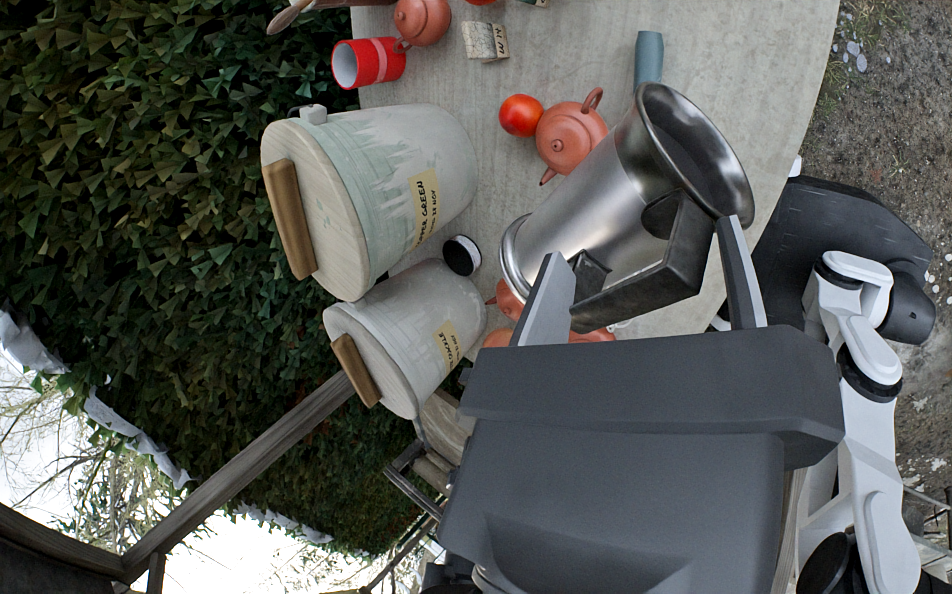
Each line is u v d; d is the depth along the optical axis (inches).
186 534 20.98
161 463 23.94
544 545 2.35
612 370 3.01
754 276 3.04
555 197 7.17
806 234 23.96
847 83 16.37
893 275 16.73
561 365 3.42
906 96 11.61
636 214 5.23
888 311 16.08
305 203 14.36
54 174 9.65
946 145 9.82
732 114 9.41
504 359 3.97
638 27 9.64
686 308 15.47
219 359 28.45
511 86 14.75
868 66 13.50
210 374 26.51
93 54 8.70
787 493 23.79
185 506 21.85
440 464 57.94
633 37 10.03
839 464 9.55
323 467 49.90
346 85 17.08
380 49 15.71
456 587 3.16
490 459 3.28
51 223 10.89
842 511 8.58
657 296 4.22
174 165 18.31
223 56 16.72
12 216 7.65
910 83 10.49
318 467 51.79
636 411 2.61
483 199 20.41
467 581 12.22
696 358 2.54
